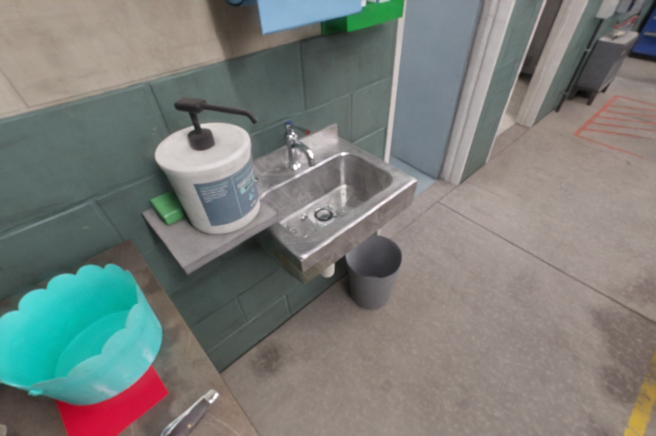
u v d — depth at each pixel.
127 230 0.796
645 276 1.755
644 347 1.476
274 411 1.298
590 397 1.327
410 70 2.100
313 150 1.073
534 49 3.445
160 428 0.480
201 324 1.165
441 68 1.929
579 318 1.579
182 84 0.715
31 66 0.542
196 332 1.168
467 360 1.438
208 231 0.730
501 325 1.556
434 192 2.280
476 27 1.710
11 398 0.513
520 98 3.381
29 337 0.509
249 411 1.299
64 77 0.576
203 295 1.097
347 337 1.521
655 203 2.180
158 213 0.760
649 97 3.362
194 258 0.687
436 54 1.911
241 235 0.738
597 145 2.710
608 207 2.155
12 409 0.502
